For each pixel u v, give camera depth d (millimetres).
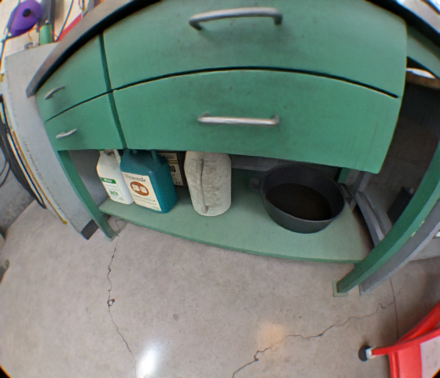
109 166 615
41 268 552
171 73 200
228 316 503
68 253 688
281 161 916
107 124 288
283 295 549
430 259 395
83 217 741
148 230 868
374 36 87
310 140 206
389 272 345
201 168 485
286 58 152
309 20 112
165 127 259
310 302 502
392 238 283
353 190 771
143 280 624
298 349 356
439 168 137
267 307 518
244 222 614
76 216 692
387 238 306
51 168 525
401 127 526
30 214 941
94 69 213
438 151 137
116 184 647
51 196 537
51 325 310
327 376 226
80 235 812
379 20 68
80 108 280
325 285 546
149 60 192
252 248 519
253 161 970
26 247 638
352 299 457
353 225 560
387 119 143
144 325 456
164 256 734
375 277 416
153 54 185
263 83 180
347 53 120
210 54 173
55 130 362
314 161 222
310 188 740
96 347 323
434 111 188
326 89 159
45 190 521
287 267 651
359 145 182
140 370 295
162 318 490
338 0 78
